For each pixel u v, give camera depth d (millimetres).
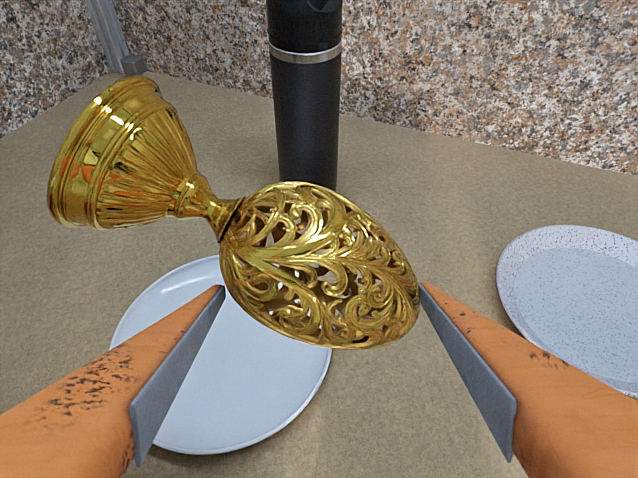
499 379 97
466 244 510
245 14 661
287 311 142
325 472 343
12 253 502
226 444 343
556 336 415
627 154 583
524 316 430
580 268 473
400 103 659
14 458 71
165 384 104
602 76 534
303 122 459
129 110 138
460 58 582
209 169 609
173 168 148
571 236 494
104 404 86
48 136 665
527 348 108
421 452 353
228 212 155
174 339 119
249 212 147
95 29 758
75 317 442
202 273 464
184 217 158
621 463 68
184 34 728
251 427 356
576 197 567
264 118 702
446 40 574
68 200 138
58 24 695
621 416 79
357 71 651
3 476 67
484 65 577
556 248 493
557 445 75
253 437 346
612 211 549
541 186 583
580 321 427
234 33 690
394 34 595
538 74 559
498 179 593
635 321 427
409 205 557
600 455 70
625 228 528
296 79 426
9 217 543
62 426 79
